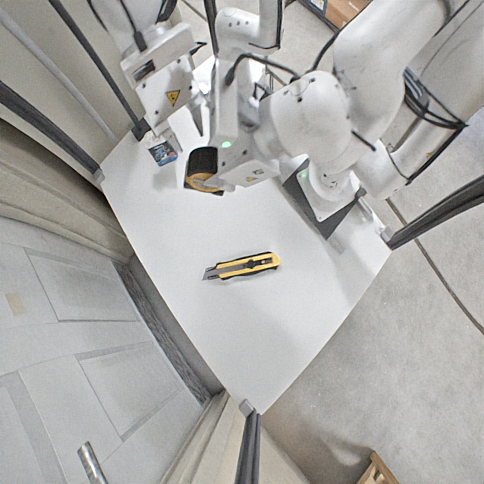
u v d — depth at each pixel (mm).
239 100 279
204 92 797
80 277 843
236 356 666
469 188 358
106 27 289
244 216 734
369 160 430
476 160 1496
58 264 759
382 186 426
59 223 833
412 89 1486
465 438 1193
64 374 514
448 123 306
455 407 1219
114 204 758
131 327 1003
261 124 309
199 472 512
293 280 698
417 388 1246
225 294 697
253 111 303
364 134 305
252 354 666
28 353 474
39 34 618
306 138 293
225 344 673
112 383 653
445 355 1272
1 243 592
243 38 517
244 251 716
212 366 663
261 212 734
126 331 939
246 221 731
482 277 1346
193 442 701
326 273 698
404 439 1199
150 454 588
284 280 698
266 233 723
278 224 727
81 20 649
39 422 420
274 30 470
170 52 258
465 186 379
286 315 682
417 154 356
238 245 720
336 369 1298
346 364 1300
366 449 1200
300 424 1249
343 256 704
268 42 496
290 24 1756
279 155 325
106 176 778
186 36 256
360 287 687
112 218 1283
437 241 1400
